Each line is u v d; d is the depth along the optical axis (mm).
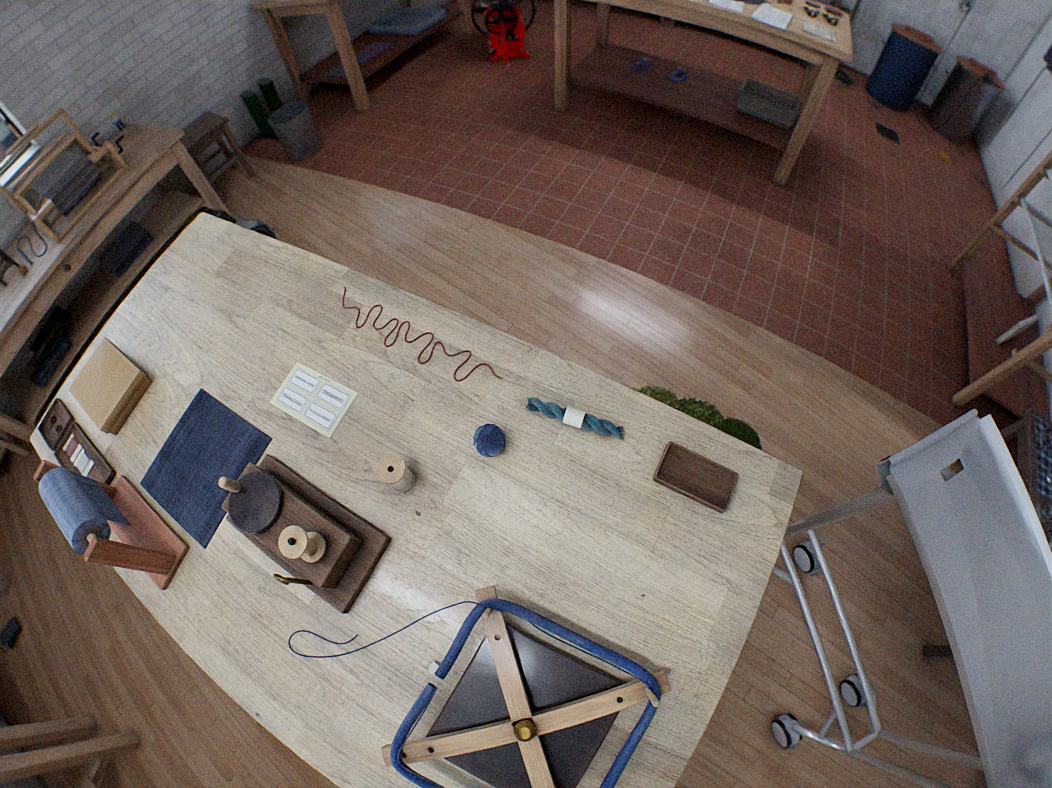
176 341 878
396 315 851
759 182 2155
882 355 1683
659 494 682
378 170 2348
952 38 2006
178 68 1916
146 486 737
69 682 1281
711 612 602
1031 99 1703
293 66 2518
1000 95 2087
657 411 738
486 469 717
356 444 748
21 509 1633
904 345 1697
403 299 866
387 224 2148
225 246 989
